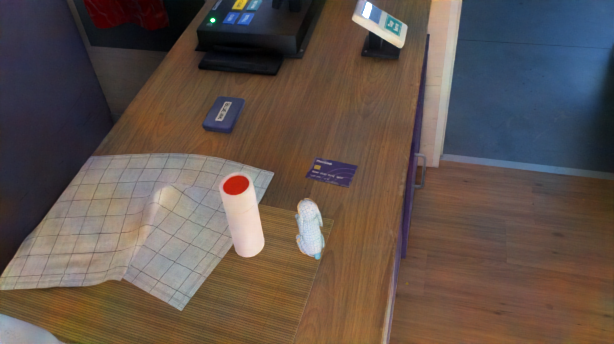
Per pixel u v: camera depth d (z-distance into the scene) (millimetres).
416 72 1111
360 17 1113
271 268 784
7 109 1897
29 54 1971
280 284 763
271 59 1176
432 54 1853
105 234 861
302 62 1178
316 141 984
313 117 1036
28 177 2032
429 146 2127
